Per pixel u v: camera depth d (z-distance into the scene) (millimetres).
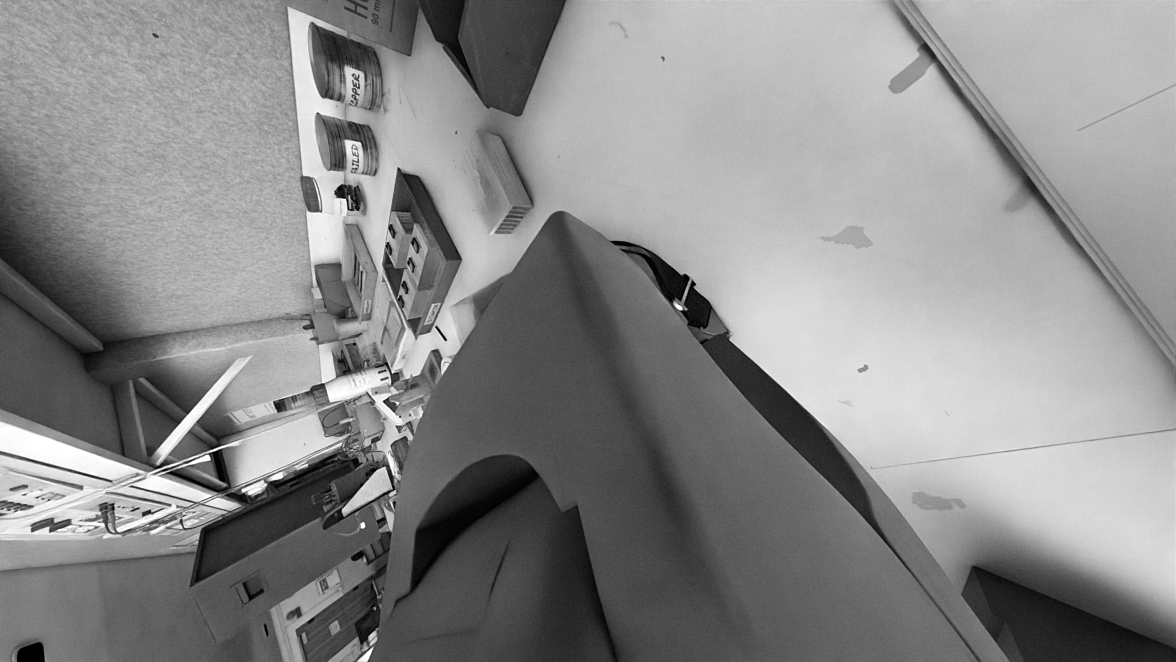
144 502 901
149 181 566
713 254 197
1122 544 118
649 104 204
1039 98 107
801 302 171
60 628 1772
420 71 392
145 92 474
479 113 329
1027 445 128
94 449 606
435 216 438
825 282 161
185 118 520
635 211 228
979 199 123
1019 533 135
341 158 524
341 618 6460
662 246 220
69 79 429
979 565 146
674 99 192
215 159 588
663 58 191
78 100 448
